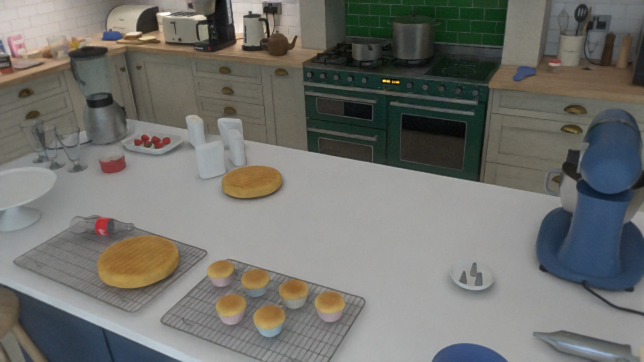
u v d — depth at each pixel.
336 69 3.060
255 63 3.318
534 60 2.831
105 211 1.634
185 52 3.554
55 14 3.915
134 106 4.012
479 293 1.216
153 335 1.139
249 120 3.594
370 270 1.311
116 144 2.120
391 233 1.456
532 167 2.798
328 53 3.340
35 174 1.646
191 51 3.536
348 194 1.666
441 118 2.875
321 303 1.114
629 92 2.422
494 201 1.589
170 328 1.156
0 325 1.555
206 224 1.540
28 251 1.424
